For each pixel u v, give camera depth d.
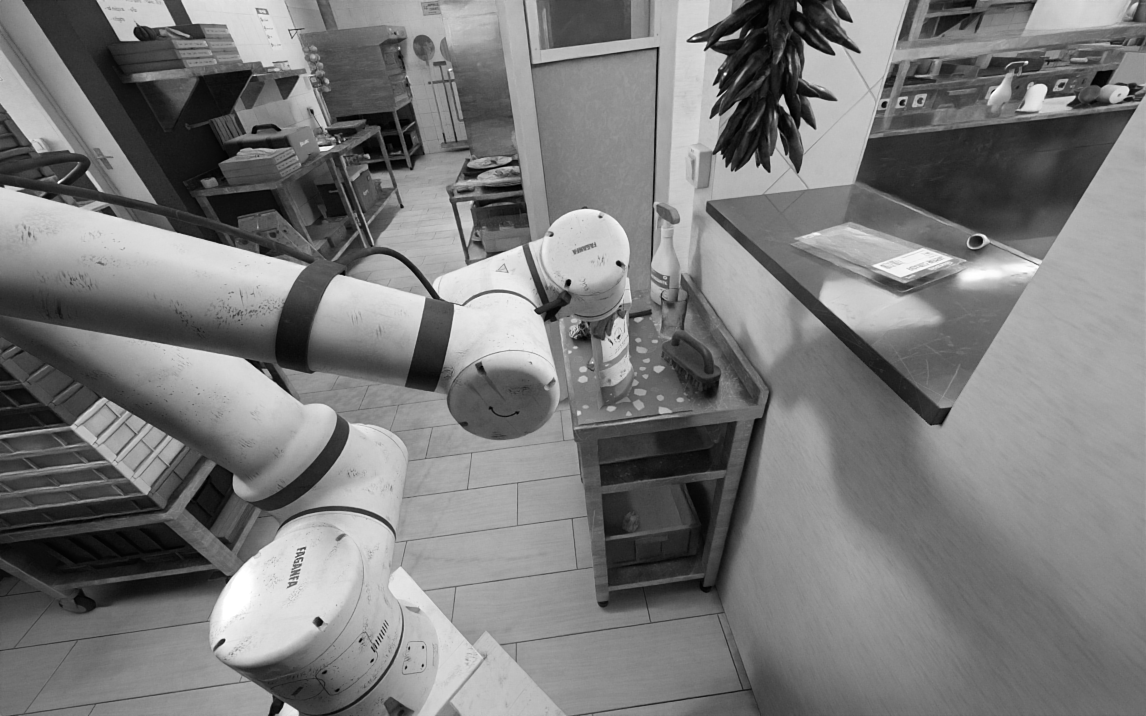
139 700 1.291
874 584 0.624
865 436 0.604
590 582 1.460
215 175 2.944
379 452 0.690
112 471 1.125
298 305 0.327
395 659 0.584
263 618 0.469
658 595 1.409
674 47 1.588
